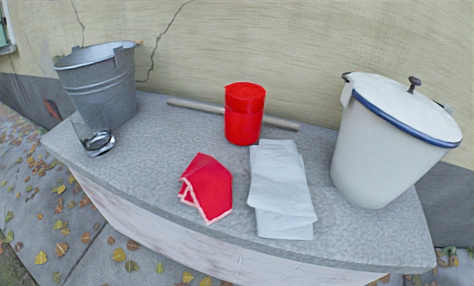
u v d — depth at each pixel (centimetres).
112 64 36.8
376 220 28.8
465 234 54.3
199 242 43.1
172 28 48.3
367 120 24.0
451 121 20.2
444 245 63.5
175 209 30.1
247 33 44.0
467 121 33.4
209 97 58.2
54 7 53.2
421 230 25.7
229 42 46.6
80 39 59.6
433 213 55.0
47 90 90.8
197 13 44.1
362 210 30.7
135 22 49.9
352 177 30.0
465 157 38.5
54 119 108.7
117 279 58.2
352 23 34.9
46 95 94.8
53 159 103.6
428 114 19.7
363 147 26.1
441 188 47.9
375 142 23.7
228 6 41.2
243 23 42.8
